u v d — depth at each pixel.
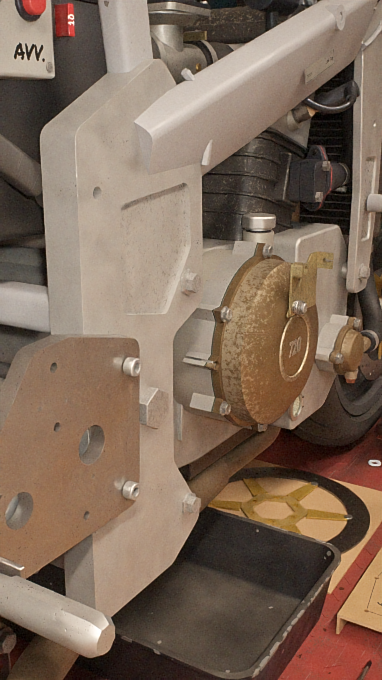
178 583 1.081
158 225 0.568
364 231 0.944
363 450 1.518
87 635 0.385
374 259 1.609
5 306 0.557
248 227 0.782
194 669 0.790
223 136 0.601
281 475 1.396
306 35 0.636
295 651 0.933
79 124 0.474
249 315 0.686
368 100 0.874
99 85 0.516
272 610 1.022
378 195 0.921
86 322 0.507
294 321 0.734
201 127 0.561
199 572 1.107
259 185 0.817
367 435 1.589
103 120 0.489
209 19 0.826
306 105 0.755
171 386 0.612
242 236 0.818
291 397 0.758
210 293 0.706
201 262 0.622
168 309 0.591
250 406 0.714
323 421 1.283
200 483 0.874
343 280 0.959
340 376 1.564
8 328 0.703
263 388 0.708
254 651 0.944
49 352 0.460
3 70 0.445
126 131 0.511
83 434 0.531
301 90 0.703
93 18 0.565
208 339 0.696
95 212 0.497
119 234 0.523
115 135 0.502
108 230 0.512
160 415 0.590
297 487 1.360
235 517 1.081
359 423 1.409
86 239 0.494
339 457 1.488
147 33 0.530
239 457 0.962
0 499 0.444
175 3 0.676
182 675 0.815
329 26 0.671
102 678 0.905
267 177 0.817
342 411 1.315
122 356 0.525
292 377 0.748
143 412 0.575
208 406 0.716
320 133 1.009
